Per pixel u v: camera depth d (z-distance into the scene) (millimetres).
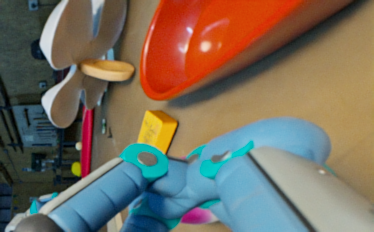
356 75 121
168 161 66
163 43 270
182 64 269
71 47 443
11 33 2392
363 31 118
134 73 451
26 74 2929
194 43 252
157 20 254
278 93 163
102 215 56
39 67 2818
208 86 215
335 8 116
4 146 4855
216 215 71
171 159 67
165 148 313
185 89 202
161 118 298
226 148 51
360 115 120
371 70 115
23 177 6748
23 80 3029
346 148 126
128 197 60
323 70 136
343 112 127
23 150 5029
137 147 67
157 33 264
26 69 2851
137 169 62
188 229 277
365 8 117
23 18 2240
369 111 116
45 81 3032
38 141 4286
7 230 565
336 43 129
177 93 214
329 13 120
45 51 385
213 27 222
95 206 55
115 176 60
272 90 168
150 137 323
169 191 67
